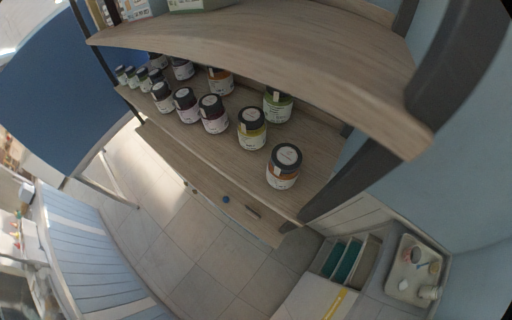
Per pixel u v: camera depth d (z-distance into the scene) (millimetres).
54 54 319
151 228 1384
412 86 57
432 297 236
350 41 100
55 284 331
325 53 84
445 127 198
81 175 808
